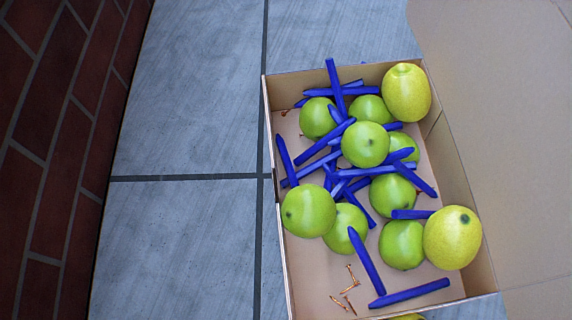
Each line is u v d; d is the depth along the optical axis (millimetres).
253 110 615
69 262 451
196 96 634
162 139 600
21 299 352
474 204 423
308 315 467
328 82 554
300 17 706
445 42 443
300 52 665
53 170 430
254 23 705
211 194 553
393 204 463
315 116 523
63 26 446
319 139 546
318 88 542
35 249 386
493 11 326
